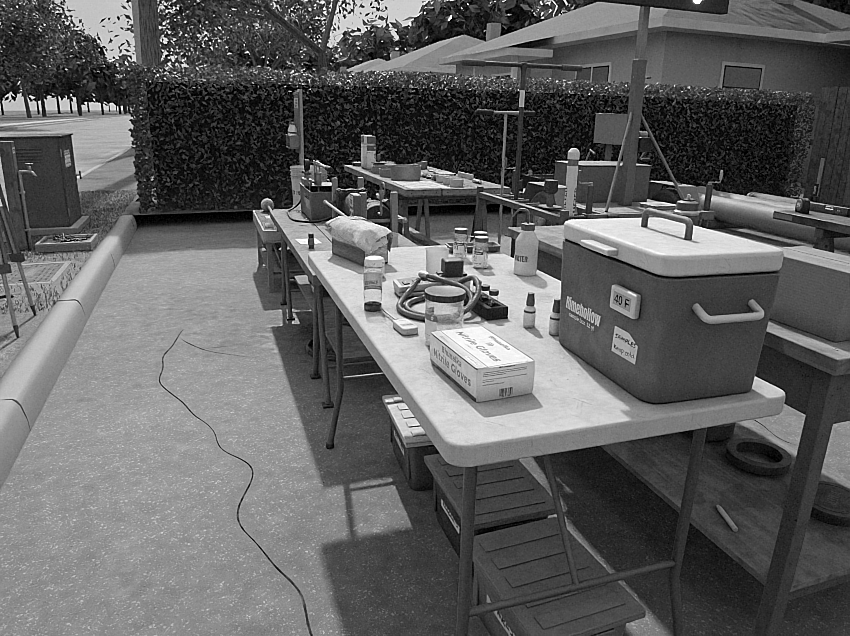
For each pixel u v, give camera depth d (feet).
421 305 5.644
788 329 4.570
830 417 4.271
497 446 3.346
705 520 5.547
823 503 5.571
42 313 11.698
